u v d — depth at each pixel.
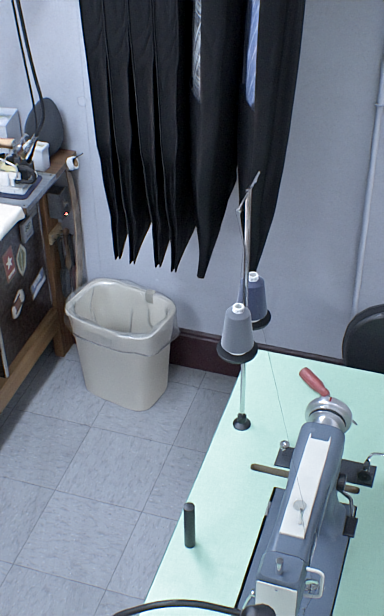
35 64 2.923
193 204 2.465
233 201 3.003
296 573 1.603
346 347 2.457
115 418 3.291
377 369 2.461
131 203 2.412
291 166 2.859
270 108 2.123
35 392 3.401
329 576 1.864
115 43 2.146
